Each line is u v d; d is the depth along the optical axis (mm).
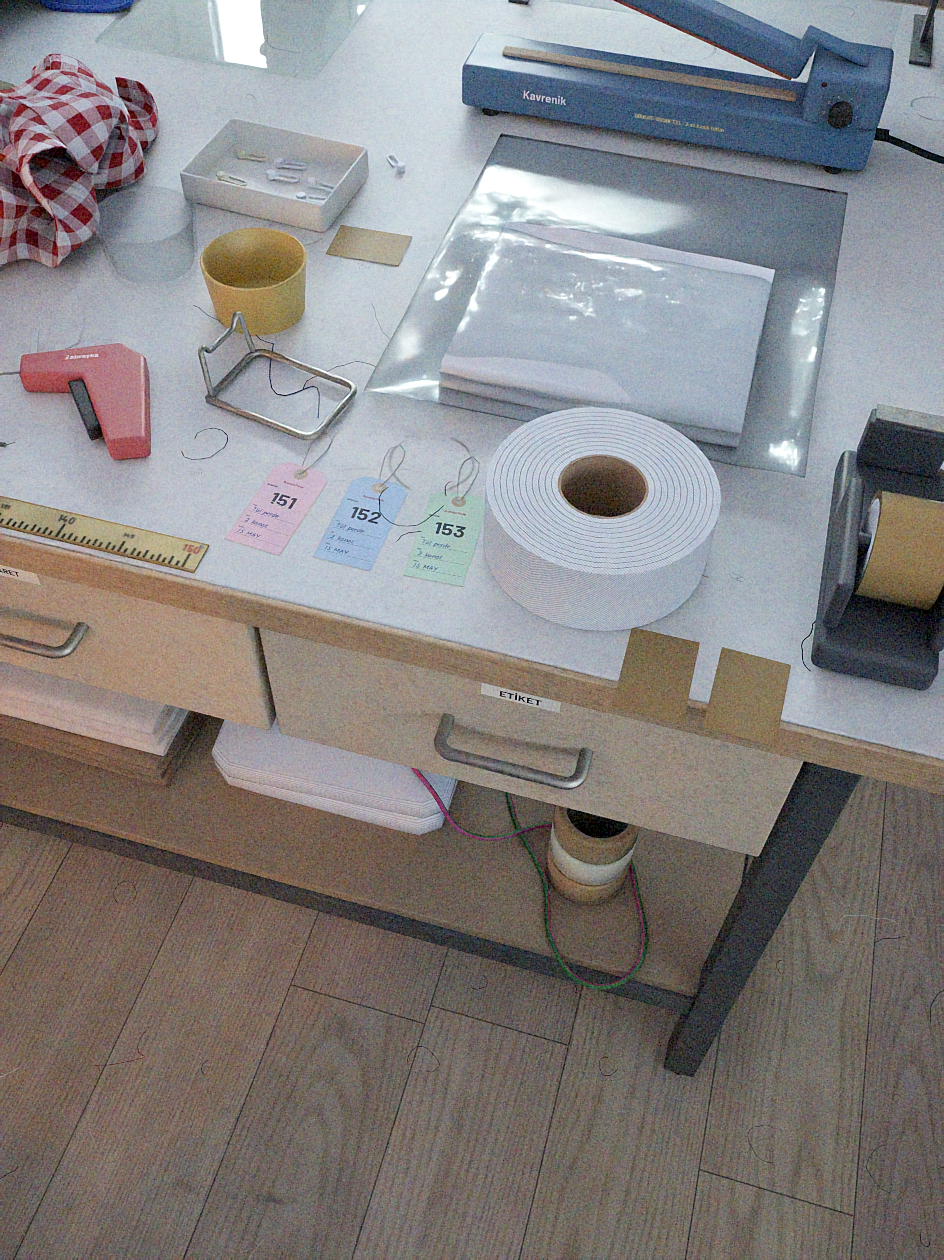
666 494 808
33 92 1071
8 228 1006
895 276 1072
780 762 828
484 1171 1433
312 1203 1407
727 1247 1388
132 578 843
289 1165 1432
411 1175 1429
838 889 1675
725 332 974
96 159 1043
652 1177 1434
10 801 1440
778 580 844
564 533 783
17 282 1036
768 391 970
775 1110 1486
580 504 867
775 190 1155
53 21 1334
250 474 897
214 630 900
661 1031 1544
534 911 1367
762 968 1600
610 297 998
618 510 866
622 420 854
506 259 1032
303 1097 1482
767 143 1165
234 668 936
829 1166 1446
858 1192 1429
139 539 851
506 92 1199
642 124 1185
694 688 783
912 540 738
